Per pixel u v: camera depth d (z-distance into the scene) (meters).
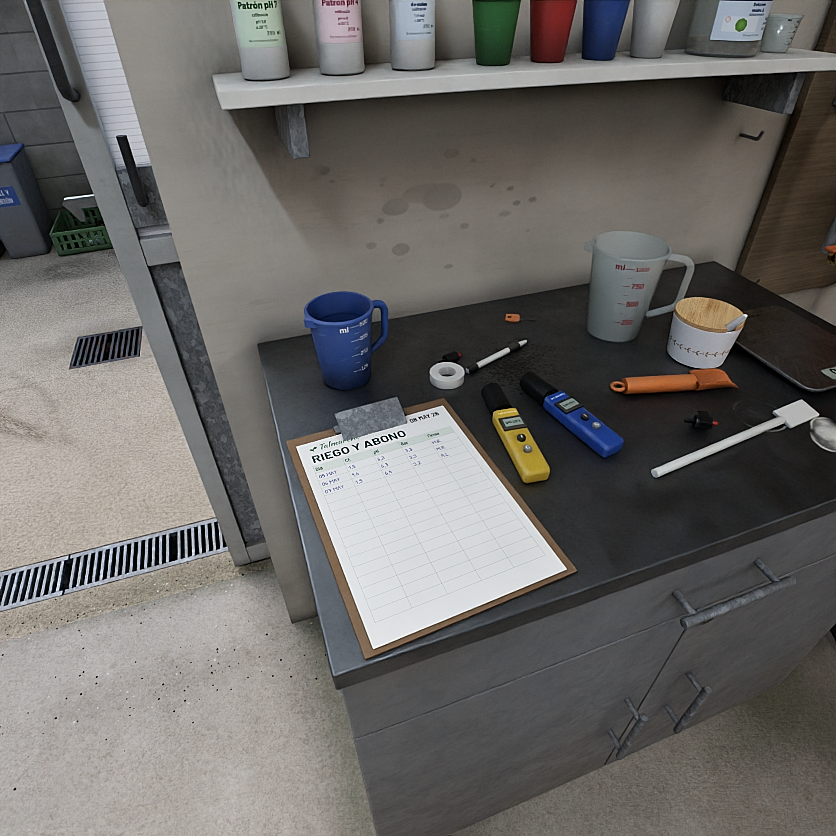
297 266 0.850
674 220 1.044
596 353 0.867
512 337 0.908
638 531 0.591
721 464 0.669
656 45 0.727
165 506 1.748
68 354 2.469
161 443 1.986
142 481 1.836
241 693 1.286
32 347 2.523
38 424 2.079
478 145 0.830
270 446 1.047
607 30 0.693
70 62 0.775
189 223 0.759
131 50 0.624
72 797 1.117
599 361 0.849
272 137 0.729
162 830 1.073
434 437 0.709
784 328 0.888
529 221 0.940
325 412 0.759
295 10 0.653
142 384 2.277
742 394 0.779
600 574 0.549
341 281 0.890
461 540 0.580
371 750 0.634
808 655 1.335
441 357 0.863
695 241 1.095
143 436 2.017
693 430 0.719
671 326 0.842
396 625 0.505
